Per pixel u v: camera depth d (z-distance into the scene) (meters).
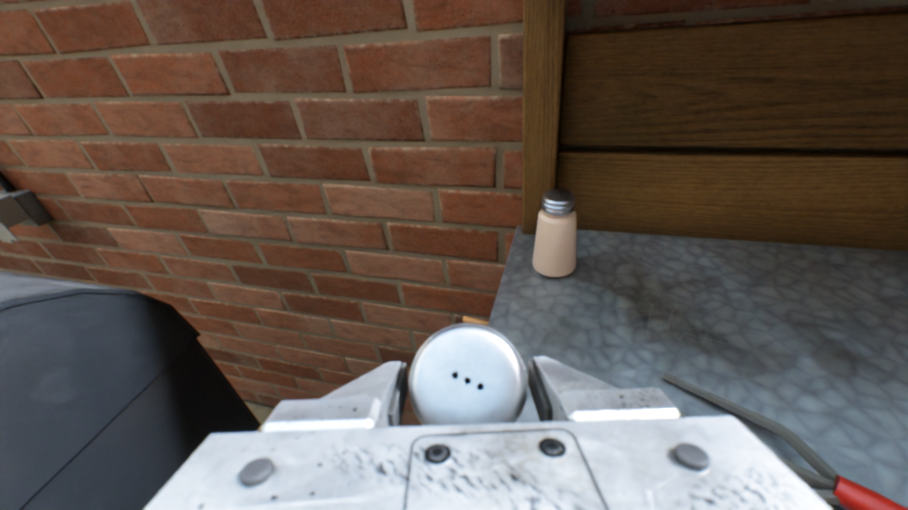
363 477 0.075
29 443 0.341
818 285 0.463
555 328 0.447
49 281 0.395
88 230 1.027
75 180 0.912
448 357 0.126
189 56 0.636
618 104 0.480
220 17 0.584
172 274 1.054
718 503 0.067
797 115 0.439
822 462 0.294
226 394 0.541
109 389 0.397
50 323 0.347
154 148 0.785
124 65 0.680
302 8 0.544
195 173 0.799
